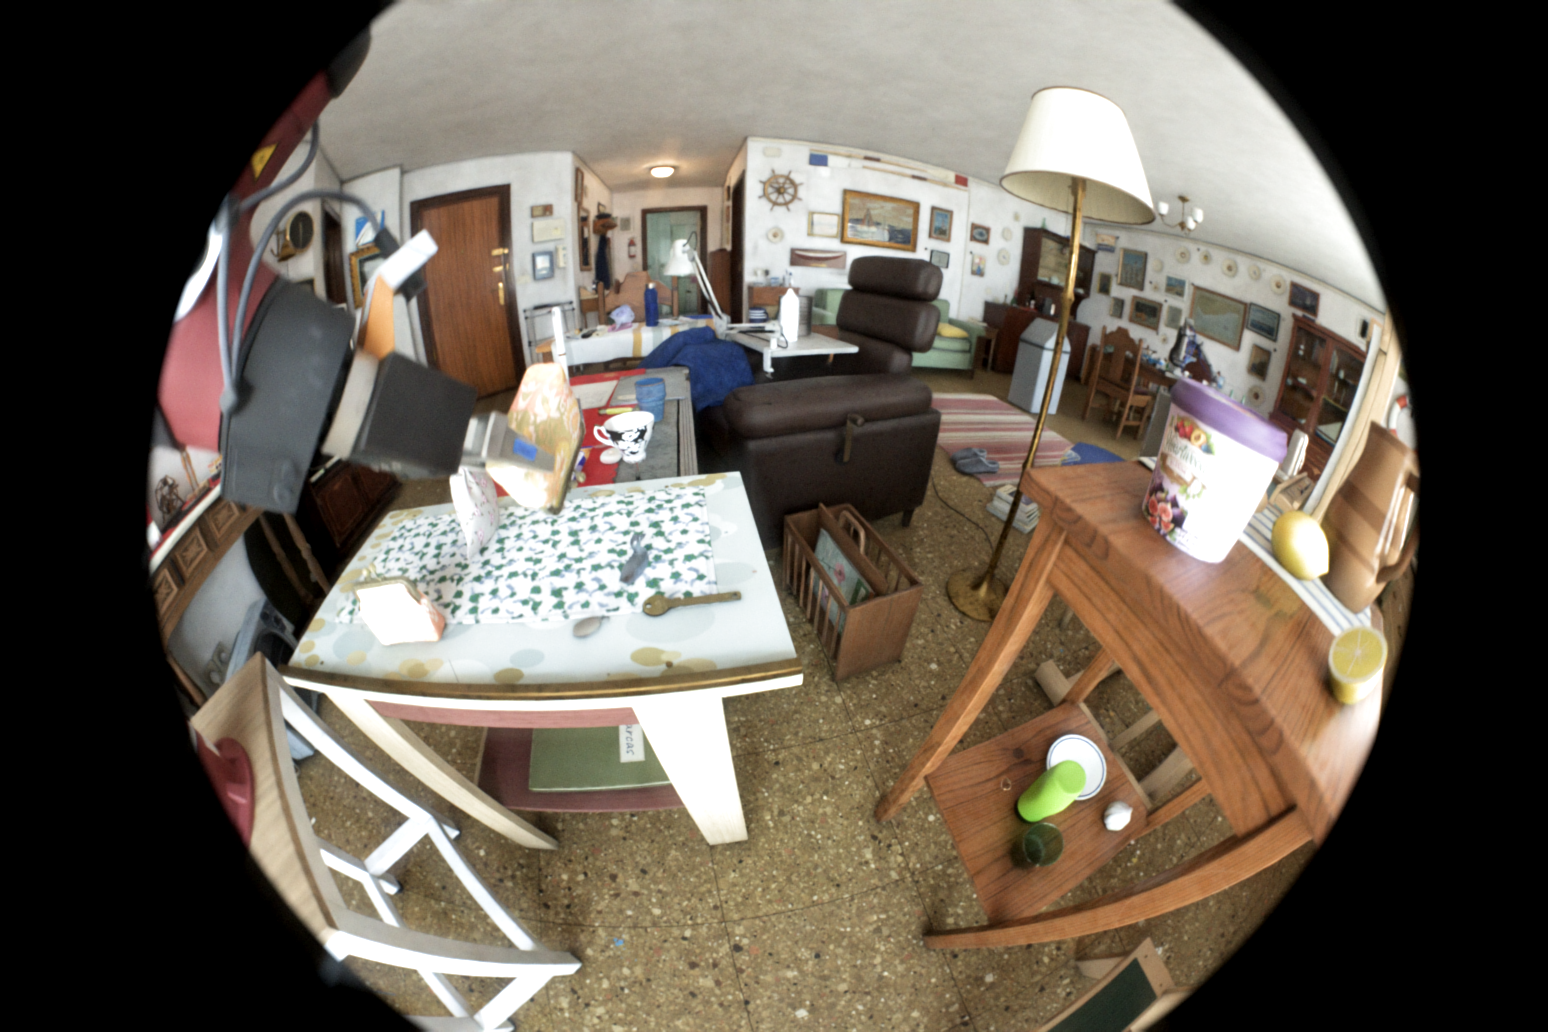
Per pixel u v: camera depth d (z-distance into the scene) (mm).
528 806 503
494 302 3021
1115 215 711
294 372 73
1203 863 101
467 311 2859
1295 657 108
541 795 527
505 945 369
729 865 645
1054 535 304
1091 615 267
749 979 421
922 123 2316
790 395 1144
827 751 896
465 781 414
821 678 1087
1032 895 349
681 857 650
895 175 3478
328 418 103
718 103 2170
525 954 283
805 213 3589
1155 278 3242
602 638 348
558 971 319
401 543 432
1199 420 180
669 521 509
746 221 3526
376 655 275
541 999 283
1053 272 4372
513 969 229
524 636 337
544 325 3508
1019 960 383
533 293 3269
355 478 1374
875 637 1021
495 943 363
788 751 896
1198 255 2498
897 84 1698
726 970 436
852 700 1025
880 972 427
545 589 393
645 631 360
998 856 420
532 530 479
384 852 362
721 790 491
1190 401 187
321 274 1170
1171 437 215
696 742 396
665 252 7727
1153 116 919
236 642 374
